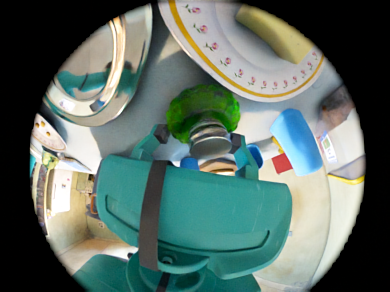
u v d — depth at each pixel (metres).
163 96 0.058
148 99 0.057
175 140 0.130
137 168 0.050
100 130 0.064
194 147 0.057
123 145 0.111
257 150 0.162
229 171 0.290
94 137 0.067
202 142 0.053
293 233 0.346
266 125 0.103
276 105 0.063
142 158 0.065
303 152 0.054
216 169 0.282
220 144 0.055
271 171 0.783
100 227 1.171
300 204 0.398
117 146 0.108
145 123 0.084
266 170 0.846
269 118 0.087
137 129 0.089
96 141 0.076
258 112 0.080
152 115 0.076
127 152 0.134
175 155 0.181
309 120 0.061
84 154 0.086
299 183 0.457
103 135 0.074
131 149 0.128
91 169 0.165
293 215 0.433
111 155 0.056
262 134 0.128
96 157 0.115
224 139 0.052
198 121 0.058
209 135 0.050
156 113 0.075
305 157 0.052
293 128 0.061
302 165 0.057
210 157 0.071
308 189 0.351
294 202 0.467
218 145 0.055
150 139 0.070
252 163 0.059
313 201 0.269
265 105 0.068
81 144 0.061
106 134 0.075
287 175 0.596
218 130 0.052
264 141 0.153
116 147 0.109
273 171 0.759
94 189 0.090
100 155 0.114
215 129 0.051
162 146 0.140
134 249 1.287
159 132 0.070
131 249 1.242
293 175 0.531
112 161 0.052
